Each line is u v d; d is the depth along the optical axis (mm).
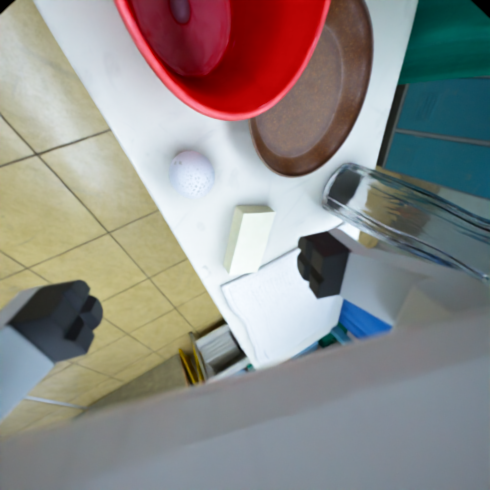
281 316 511
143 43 89
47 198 959
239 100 132
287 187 290
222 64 171
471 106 1184
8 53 702
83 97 829
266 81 133
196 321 2002
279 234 339
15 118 788
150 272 1442
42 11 129
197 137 204
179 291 1671
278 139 238
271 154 242
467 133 1244
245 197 269
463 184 1364
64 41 139
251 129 198
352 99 239
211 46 164
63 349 59
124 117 172
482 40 218
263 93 129
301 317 571
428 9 245
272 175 268
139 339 1790
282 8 127
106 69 153
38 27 699
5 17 654
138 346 1837
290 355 738
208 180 192
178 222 247
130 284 1426
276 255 368
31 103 784
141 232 1247
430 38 239
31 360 56
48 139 854
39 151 862
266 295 423
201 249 286
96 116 875
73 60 144
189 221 253
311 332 678
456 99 1221
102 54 148
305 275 79
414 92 1367
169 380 2009
